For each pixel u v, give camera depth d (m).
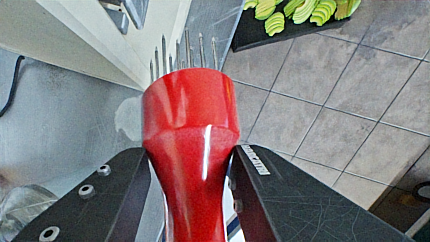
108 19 0.101
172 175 0.085
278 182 0.063
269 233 0.050
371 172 0.997
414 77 0.844
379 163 0.977
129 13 0.118
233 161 0.091
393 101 0.885
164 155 0.085
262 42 0.863
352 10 0.751
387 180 0.996
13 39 0.158
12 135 0.354
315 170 1.044
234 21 0.238
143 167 0.092
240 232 0.329
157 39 0.217
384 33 0.816
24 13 0.080
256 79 0.957
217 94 0.079
